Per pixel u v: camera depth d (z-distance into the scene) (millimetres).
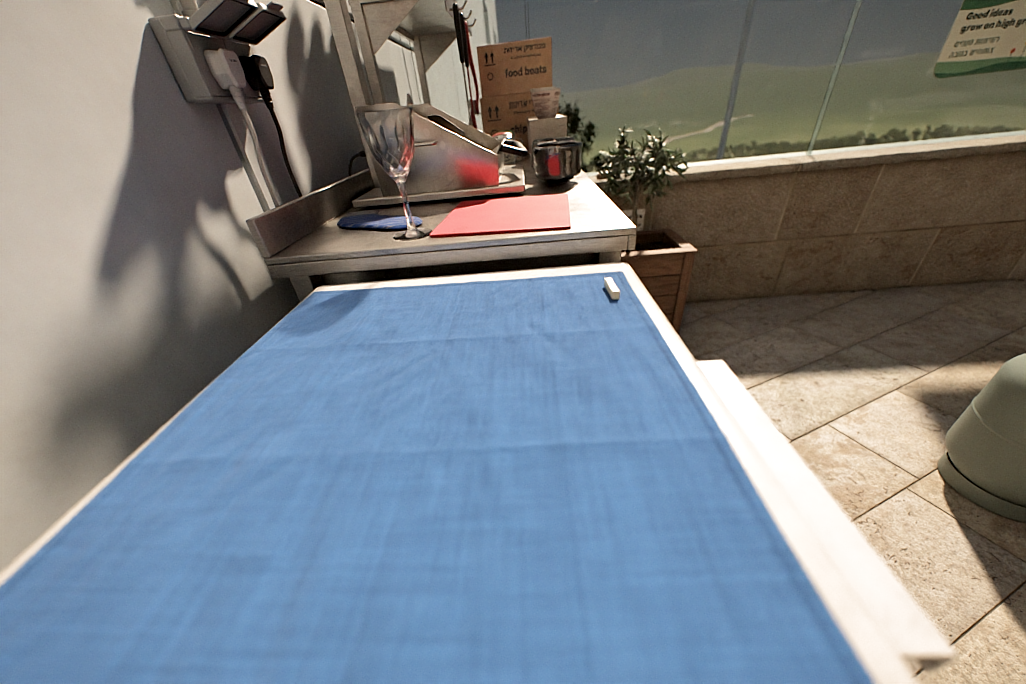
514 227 597
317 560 213
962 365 1526
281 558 216
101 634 191
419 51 1501
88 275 402
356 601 193
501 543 211
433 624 181
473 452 269
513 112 1414
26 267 352
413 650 172
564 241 570
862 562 205
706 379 318
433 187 826
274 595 199
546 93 1054
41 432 356
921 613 183
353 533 224
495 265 652
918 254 1992
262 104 690
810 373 1571
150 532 239
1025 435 909
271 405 338
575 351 365
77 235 394
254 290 642
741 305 2099
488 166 800
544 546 208
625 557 199
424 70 1538
